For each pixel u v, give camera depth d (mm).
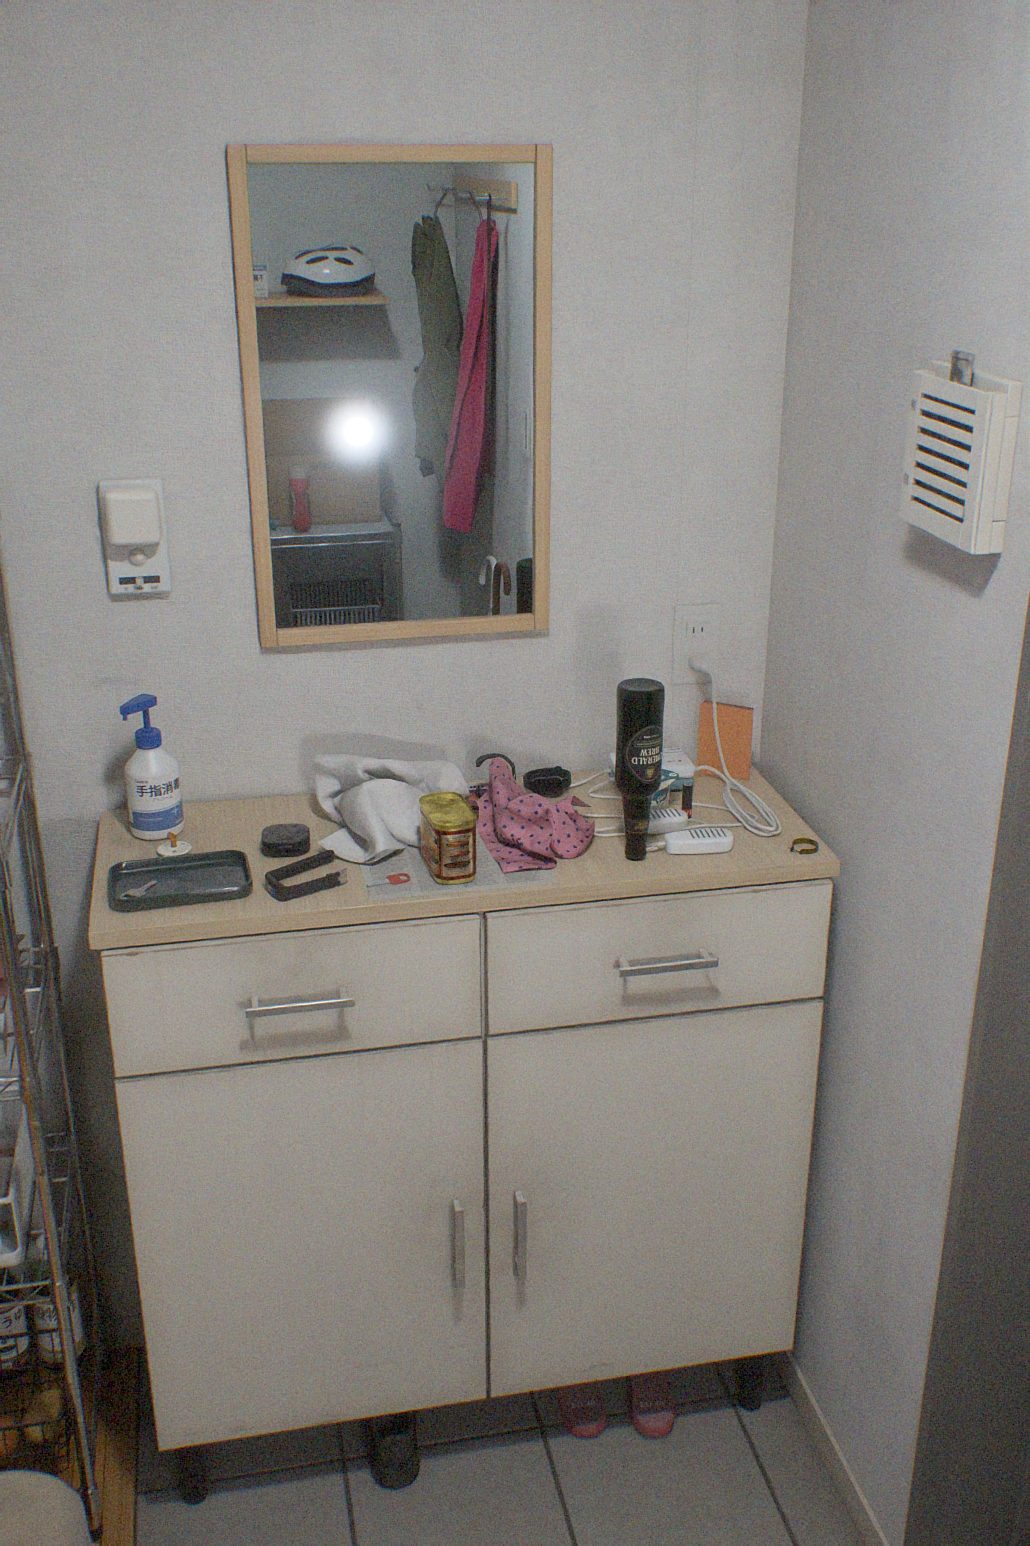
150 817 1983
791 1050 2030
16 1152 2016
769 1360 2421
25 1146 2085
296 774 2143
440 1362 2107
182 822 2020
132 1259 2393
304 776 2147
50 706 2035
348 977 1850
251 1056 1864
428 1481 2204
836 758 2000
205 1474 2167
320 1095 1904
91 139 1791
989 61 1492
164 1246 1941
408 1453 2188
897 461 1757
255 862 1939
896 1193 1922
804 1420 2299
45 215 1811
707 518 2126
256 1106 1891
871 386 1808
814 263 1943
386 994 1870
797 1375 2314
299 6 1783
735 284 2011
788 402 2064
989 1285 1793
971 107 1532
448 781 2076
